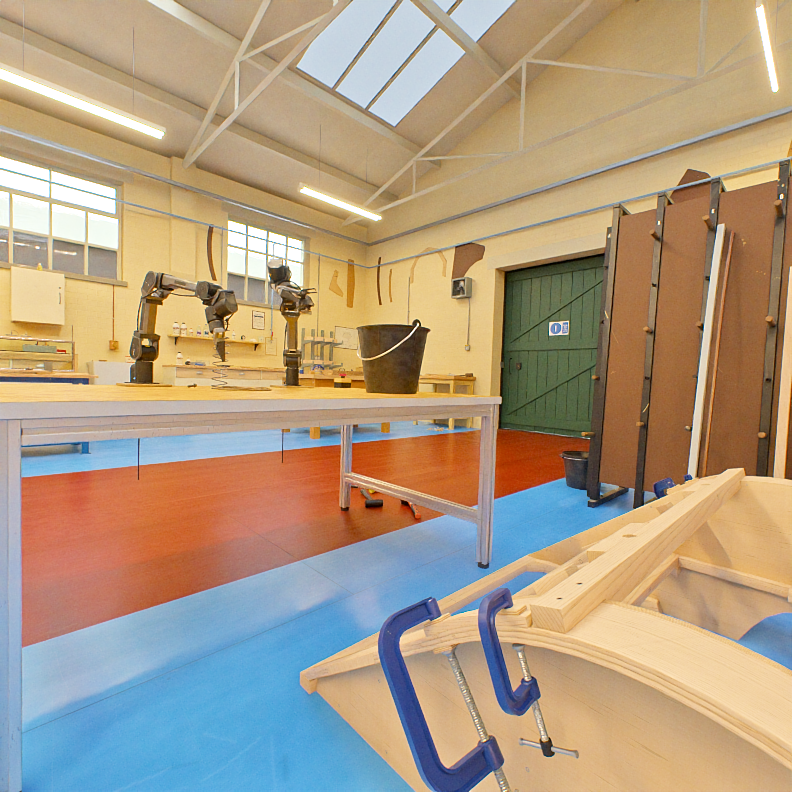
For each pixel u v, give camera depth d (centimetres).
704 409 230.5
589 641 45.4
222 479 307.3
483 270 692.4
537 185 623.7
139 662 111.4
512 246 653.9
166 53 501.2
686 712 47.8
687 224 242.6
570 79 587.7
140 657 113.4
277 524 218.0
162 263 637.4
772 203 216.3
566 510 258.0
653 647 44.0
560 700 58.5
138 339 160.9
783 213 212.1
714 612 133.8
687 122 489.4
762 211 218.9
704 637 46.1
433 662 75.5
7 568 72.7
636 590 114.8
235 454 404.8
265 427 103.1
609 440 264.3
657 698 49.9
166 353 647.4
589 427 605.5
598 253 583.2
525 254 637.2
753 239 220.7
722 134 460.9
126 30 470.3
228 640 121.8
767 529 124.5
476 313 702.7
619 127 542.2
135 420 83.9
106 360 588.1
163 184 633.0
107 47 483.6
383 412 129.8
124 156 597.3
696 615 137.2
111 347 589.3
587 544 162.4
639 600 112.3
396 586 156.6
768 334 212.8
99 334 587.4
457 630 59.1
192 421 91.5
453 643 60.0
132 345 162.3
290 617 134.4
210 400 92.8
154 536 197.0
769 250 215.8
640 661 41.7
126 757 83.9
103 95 536.6
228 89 558.5
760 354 215.4
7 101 512.0
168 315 646.6
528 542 204.1
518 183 646.0
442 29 517.1
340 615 136.4
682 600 140.0
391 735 83.7
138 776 80.0
